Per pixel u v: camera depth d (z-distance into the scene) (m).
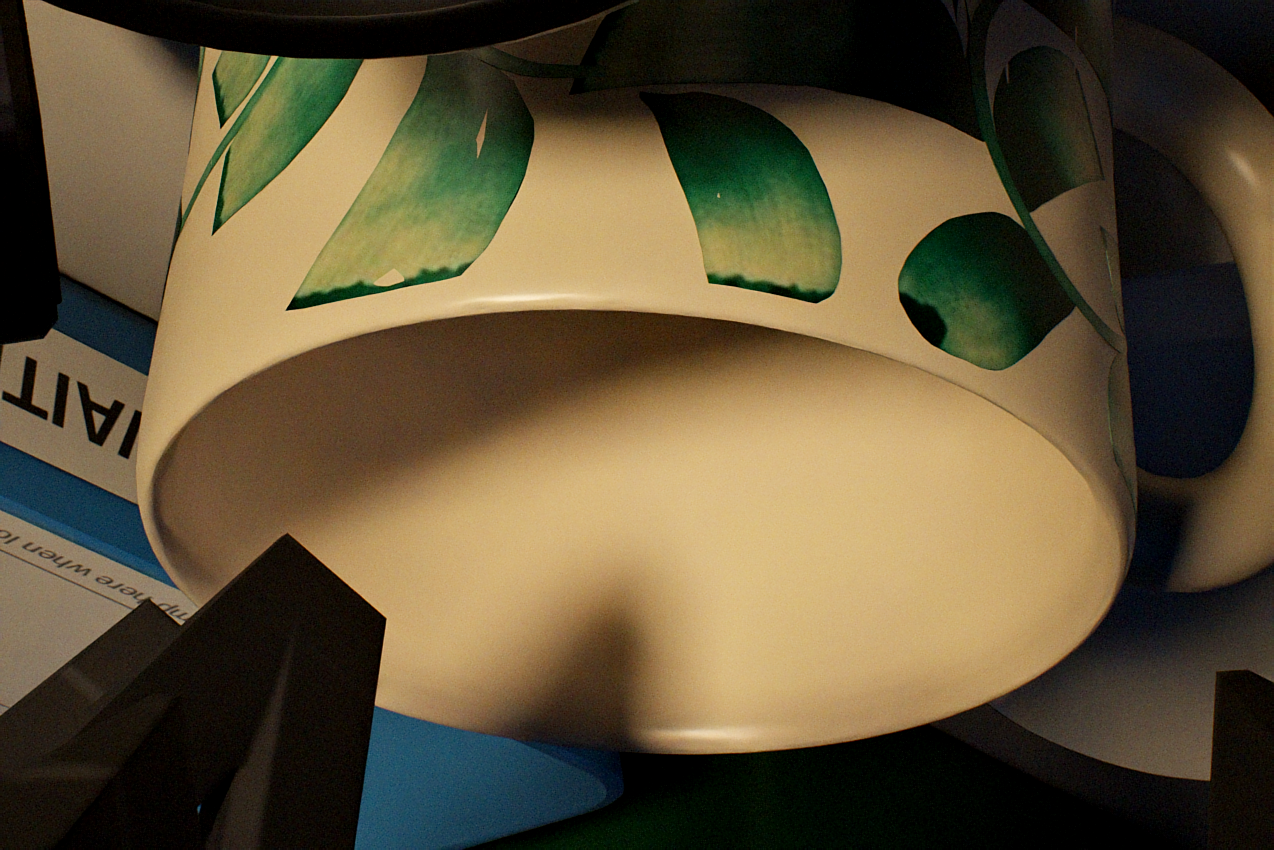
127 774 0.111
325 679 0.174
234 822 0.165
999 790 0.472
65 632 0.451
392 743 0.444
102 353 0.354
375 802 0.442
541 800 0.410
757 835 0.422
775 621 0.236
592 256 0.170
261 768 0.168
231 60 0.205
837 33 0.183
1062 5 0.202
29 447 0.335
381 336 0.248
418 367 0.250
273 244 0.184
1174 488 0.226
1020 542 0.217
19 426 0.336
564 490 0.248
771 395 0.251
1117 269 0.201
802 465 0.245
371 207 0.178
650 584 0.242
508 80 0.180
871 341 0.170
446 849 0.425
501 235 0.172
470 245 0.172
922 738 0.462
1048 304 0.181
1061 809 0.484
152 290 0.364
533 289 0.169
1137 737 0.375
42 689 0.213
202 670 0.168
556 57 0.180
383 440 0.242
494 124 0.178
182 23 0.136
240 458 0.223
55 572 0.430
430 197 0.176
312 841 0.166
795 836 0.422
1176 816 0.500
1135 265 0.291
